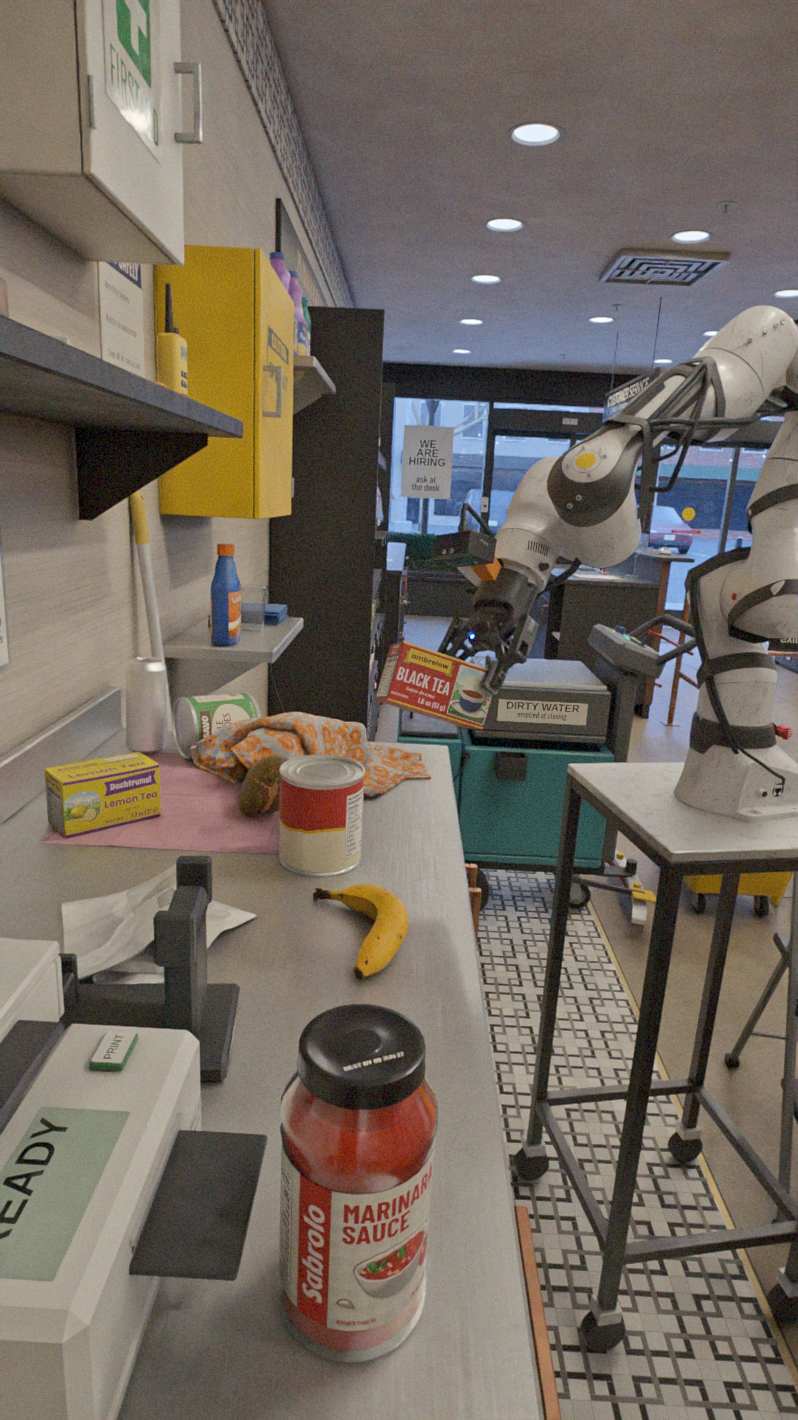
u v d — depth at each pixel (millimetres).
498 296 5737
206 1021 661
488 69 2719
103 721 1400
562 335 6957
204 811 1131
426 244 4638
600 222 4134
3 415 1046
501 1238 500
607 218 4072
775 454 1176
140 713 1330
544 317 6316
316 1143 398
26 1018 469
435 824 1128
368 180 3734
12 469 1077
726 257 4527
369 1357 427
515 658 989
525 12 2392
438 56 2655
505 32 2500
